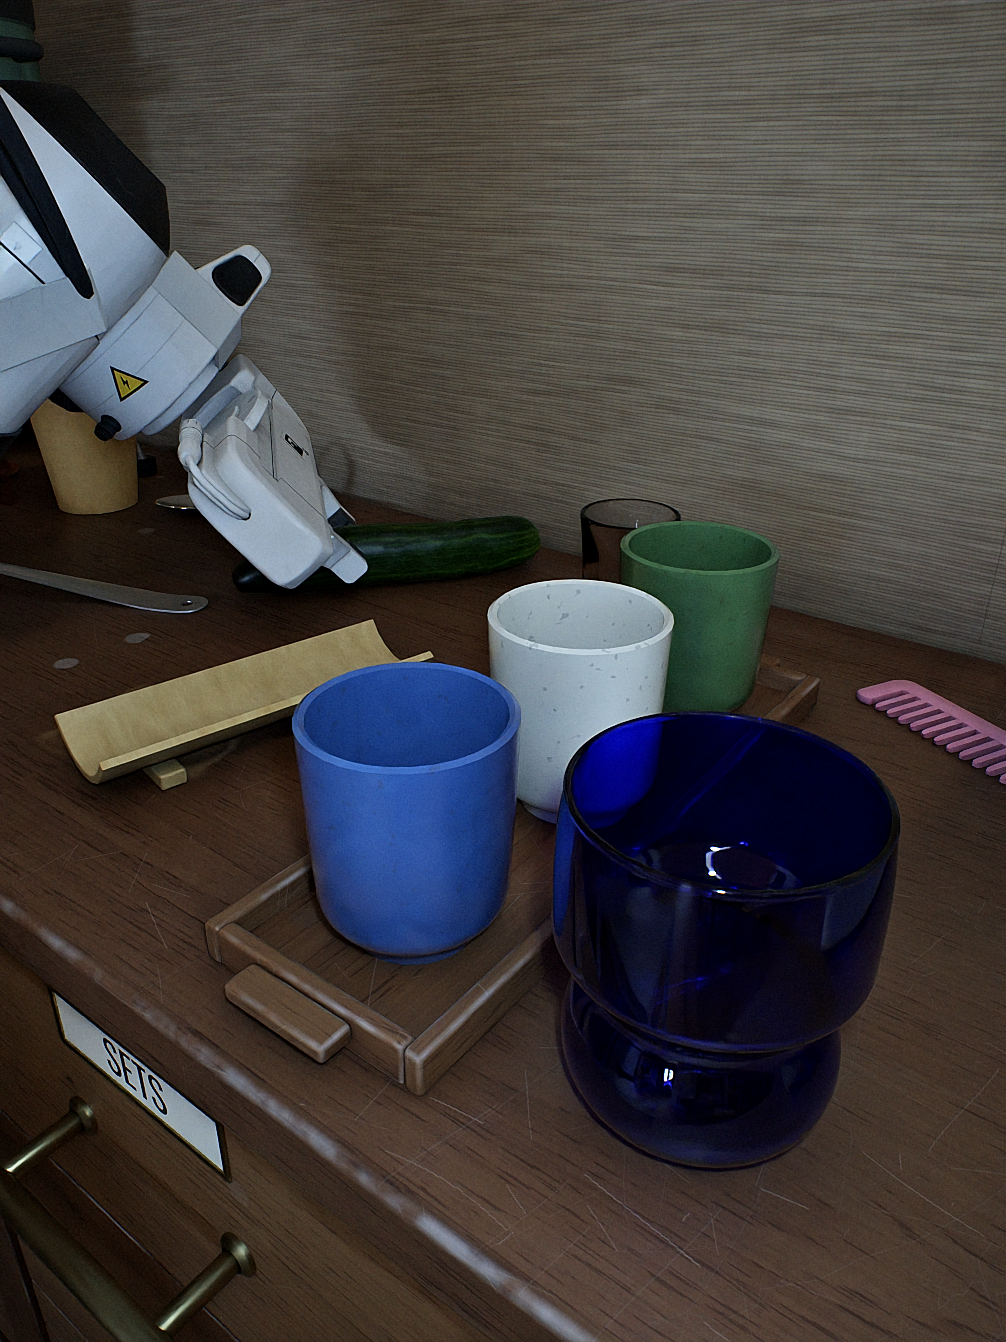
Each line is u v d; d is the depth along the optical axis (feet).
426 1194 0.857
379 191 2.326
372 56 2.211
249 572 2.006
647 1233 0.827
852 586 1.963
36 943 1.162
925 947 1.135
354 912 1.015
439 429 2.466
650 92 1.869
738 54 1.753
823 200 1.752
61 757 1.488
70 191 1.289
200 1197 1.236
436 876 0.982
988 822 1.356
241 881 1.232
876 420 1.826
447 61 2.103
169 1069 1.049
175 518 2.512
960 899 1.211
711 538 1.582
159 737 1.473
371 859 0.970
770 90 1.742
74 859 1.269
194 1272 1.348
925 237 1.675
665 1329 0.758
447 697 1.126
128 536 2.386
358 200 2.373
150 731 1.480
